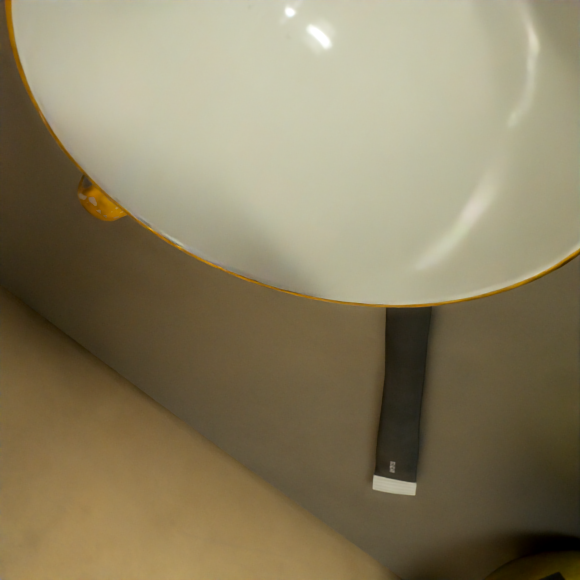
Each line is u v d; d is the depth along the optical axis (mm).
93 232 321
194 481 374
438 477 363
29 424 342
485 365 321
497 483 358
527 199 222
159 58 233
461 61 237
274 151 241
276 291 320
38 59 208
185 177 233
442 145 238
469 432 343
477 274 220
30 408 344
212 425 371
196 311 334
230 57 240
